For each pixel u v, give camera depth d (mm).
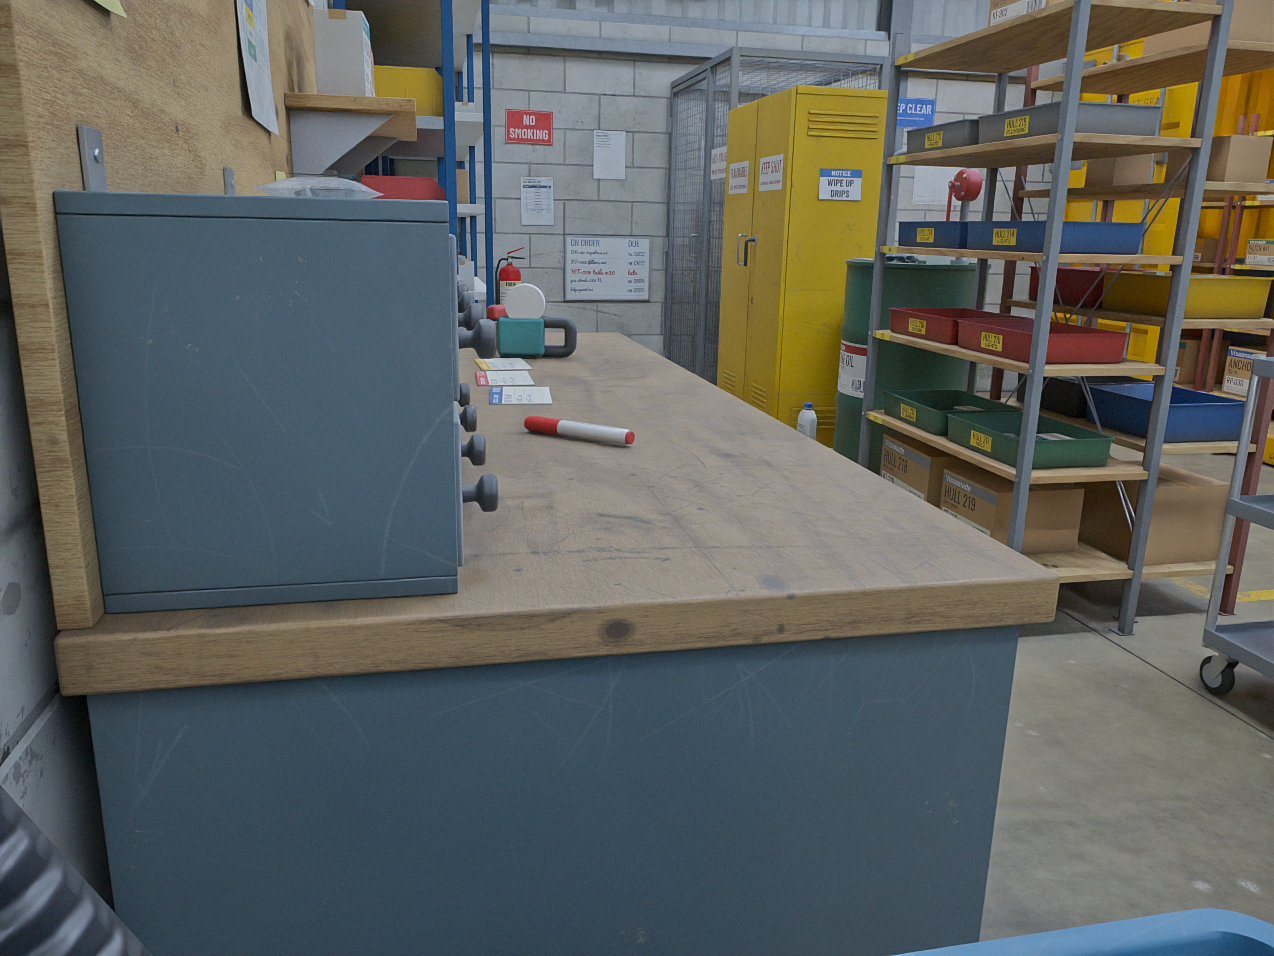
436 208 528
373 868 597
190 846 568
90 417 517
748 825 650
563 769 609
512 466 900
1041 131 2547
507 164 6040
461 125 3816
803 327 4350
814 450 993
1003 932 1606
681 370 1537
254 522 549
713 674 615
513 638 569
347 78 1394
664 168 6259
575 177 6148
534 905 629
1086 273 3131
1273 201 5320
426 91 2560
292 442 543
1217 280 2742
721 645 601
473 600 577
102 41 574
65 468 502
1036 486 2913
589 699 601
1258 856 1819
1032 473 2658
